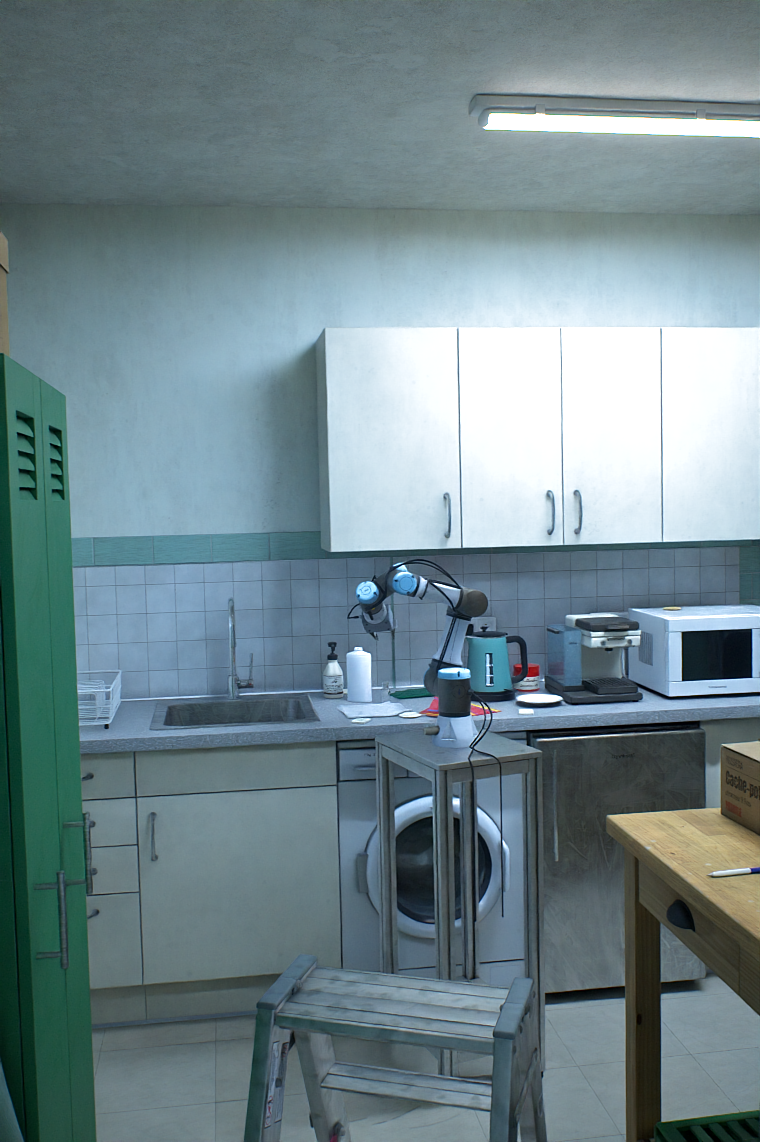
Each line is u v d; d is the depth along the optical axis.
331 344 3.465
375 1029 1.718
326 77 2.598
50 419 1.840
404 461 3.522
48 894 1.664
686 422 3.653
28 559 1.586
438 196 3.653
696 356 3.644
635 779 3.373
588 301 3.920
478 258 3.852
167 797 3.226
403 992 1.839
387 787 3.131
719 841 2.201
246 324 3.749
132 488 3.726
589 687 3.583
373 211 3.789
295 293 3.767
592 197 3.706
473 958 3.277
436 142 3.095
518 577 3.934
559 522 3.609
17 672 1.477
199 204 3.684
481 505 3.567
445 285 3.841
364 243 3.791
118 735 3.202
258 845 3.274
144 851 3.225
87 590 3.716
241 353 3.752
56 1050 1.688
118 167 3.256
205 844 3.251
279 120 2.886
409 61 2.514
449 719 2.976
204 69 2.532
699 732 3.395
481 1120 2.766
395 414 3.508
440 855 2.794
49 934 1.661
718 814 2.385
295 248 3.758
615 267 3.927
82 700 3.735
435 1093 1.930
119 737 3.174
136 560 3.739
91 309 3.671
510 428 3.566
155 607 3.752
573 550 3.964
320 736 3.241
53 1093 1.647
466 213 3.837
